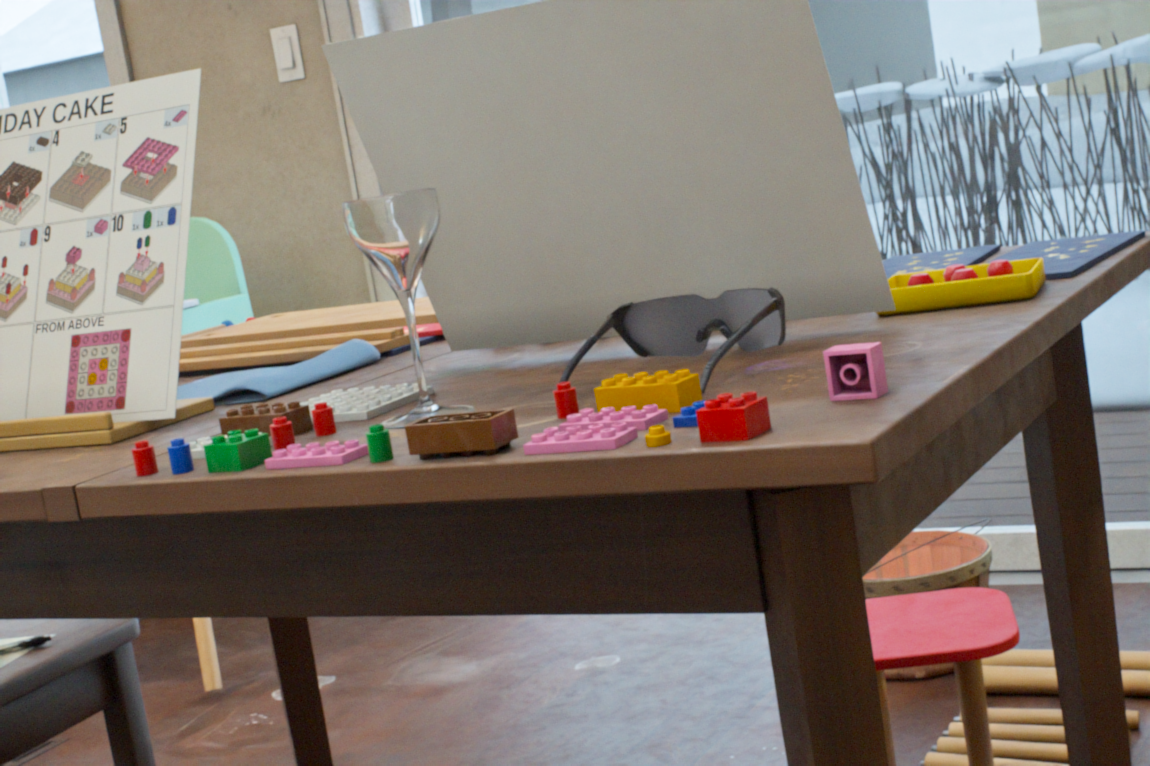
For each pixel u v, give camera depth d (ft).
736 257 4.604
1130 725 8.048
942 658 6.769
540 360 4.951
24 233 5.087
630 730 9.127
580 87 4.489
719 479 3.301
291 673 7.186
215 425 4.692
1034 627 9.728
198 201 12.987
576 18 4.381
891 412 3.366
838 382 3.610
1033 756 7.818
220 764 9.627
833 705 3.644
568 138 4.590
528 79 4.534
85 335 4.890
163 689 11.251
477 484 3.554
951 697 8.858
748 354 4.424
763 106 4.325
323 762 7.262
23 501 4.157
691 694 9.533
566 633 11.056
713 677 9.756
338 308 7.091
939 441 4.417
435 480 3.600
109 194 4.949
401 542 4.120
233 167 12.778
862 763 3.677
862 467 3.164
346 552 4.201
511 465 3.508
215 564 4.399
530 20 4.433
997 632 6.884
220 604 4.418
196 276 12.051
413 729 9.693
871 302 4.528
